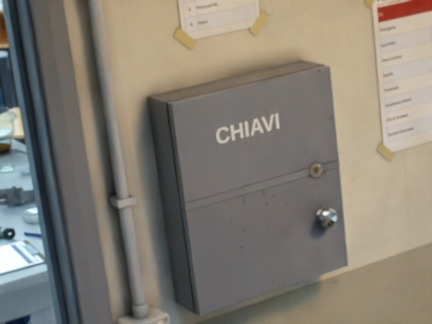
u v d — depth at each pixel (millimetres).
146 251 1868
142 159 1832
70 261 1802
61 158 1749
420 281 2182
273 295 2013
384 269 2130
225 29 1860
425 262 2179
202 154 1787
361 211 2076
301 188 1894
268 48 1911
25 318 4222
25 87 1756
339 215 1945
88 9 1736
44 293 3179
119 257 1845
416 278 2175
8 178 4071
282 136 1856
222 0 1847
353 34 1992
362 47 2007
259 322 2009
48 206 1814
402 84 2065
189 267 1836
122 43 1776
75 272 1800
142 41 1792
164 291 1900
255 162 1839
